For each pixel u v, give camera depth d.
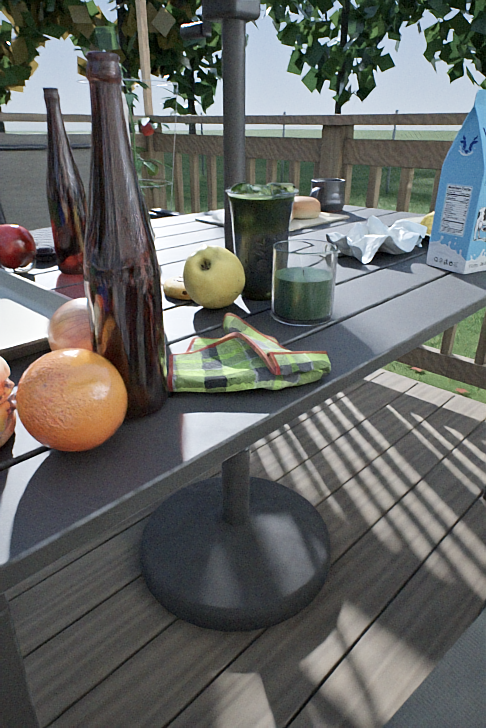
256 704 0.936
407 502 1.426
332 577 1.192
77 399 0.347
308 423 1.796
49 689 0.962
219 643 1.042
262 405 0.457
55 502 0.340
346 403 1.924
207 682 0.972
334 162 1.937
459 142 0.807
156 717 0.916
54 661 1.010
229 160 0.871
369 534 1.316
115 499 0.343
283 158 2.121
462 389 2.324
